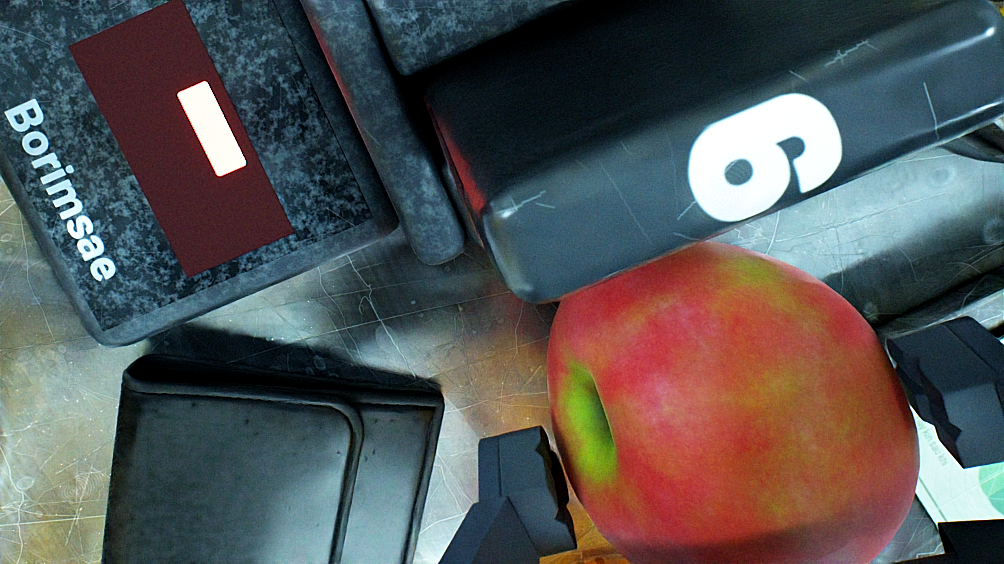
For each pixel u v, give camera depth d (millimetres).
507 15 116
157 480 165
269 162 140
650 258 58
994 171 172
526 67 98
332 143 139
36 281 173
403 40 116
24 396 178
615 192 56
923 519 185
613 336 128
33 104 137
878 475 111
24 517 183
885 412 115
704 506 111
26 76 136
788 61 58
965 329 121
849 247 175
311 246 143
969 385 111
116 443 166
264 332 176
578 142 60
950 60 55
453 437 182
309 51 137
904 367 125
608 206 57
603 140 59
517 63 104
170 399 162
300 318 175
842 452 110
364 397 172
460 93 100
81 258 142
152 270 143
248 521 170
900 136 56
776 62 59
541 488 128
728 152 56
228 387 164
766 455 109
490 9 116
